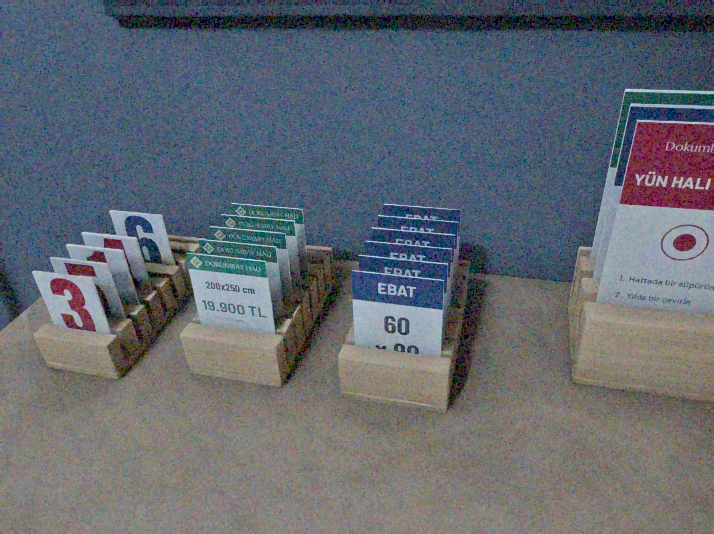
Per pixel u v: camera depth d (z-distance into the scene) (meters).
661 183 0.404
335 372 0.513
